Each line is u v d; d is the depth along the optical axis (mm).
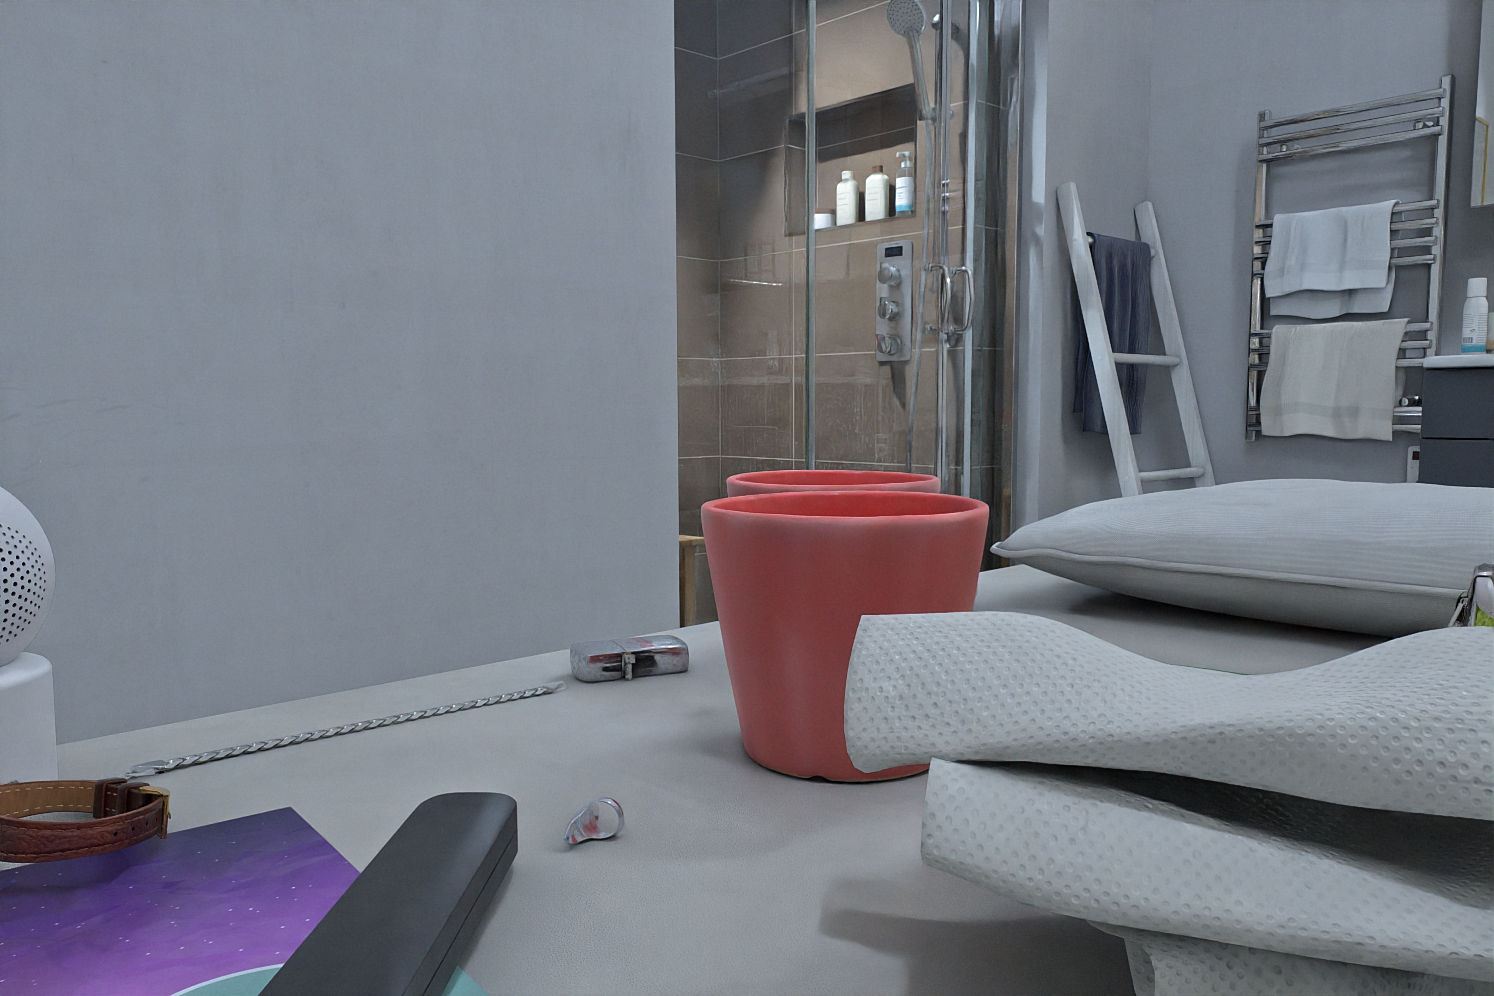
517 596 1727
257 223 1426
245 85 1407
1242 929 208
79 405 1301
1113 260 2786
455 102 1606
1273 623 679
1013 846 227
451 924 249
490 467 1681
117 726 1349
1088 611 731
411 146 1564
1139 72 2971
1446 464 2181
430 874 267
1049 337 2745
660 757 419
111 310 1318
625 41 1807
